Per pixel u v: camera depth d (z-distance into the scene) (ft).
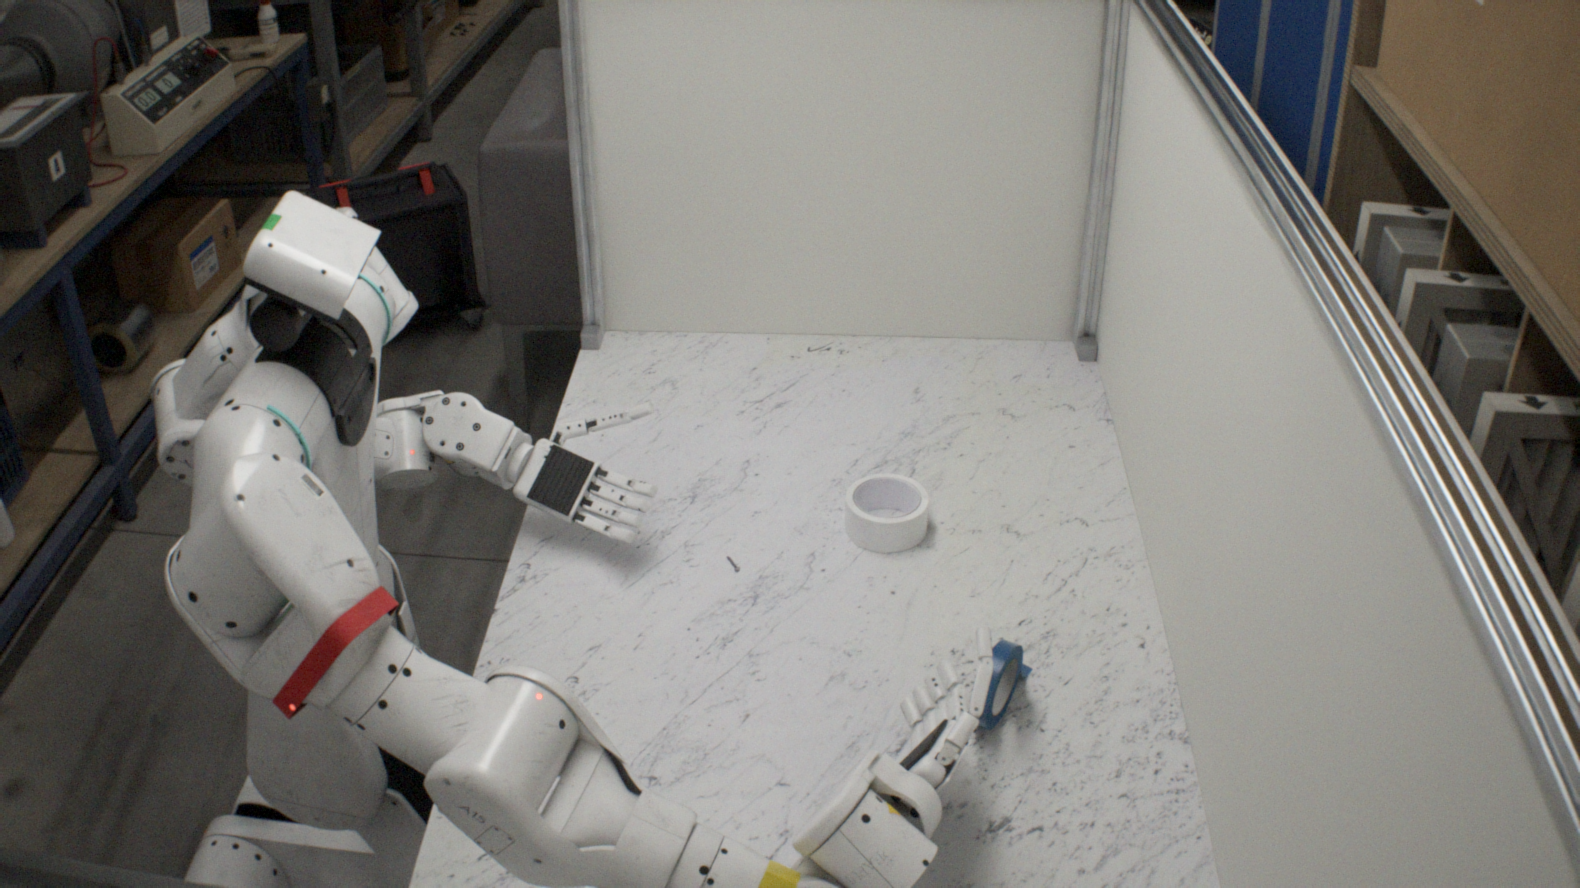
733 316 6.772
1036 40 5.906
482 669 4.816
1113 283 6.167
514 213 9.453
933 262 6.551
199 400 4.640
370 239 3.838
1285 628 3.524
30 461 9.188
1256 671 3.768
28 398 9.427
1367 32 3.696
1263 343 3.820
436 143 15.677
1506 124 2.774
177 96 9.914
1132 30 5.654
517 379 10.284
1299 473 3.465
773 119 6.192
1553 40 2.497
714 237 6.540
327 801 4.547
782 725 4.595
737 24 5.947
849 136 6.219
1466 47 2.990
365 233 3.848
